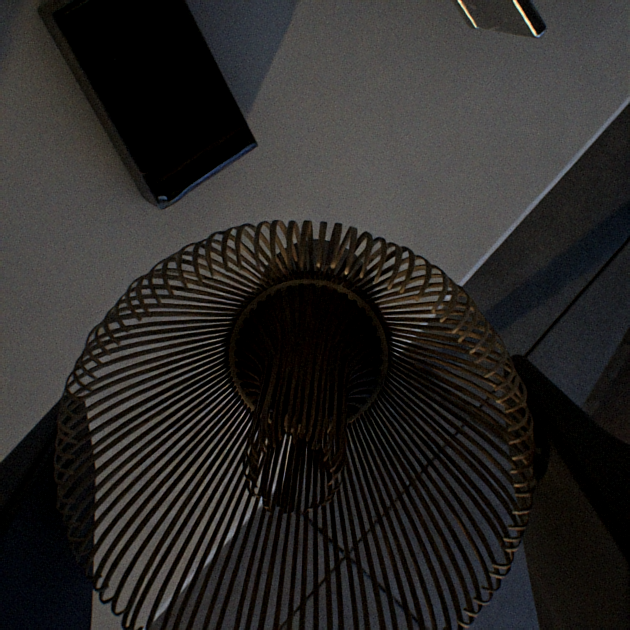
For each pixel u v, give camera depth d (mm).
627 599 107
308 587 1524
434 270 375
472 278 1503
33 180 302
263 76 325
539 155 382
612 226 1597
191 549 361
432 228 369
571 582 128
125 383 333
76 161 306
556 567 135
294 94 332
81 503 146
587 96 384
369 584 1574
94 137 307
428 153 360
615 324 1656
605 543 113
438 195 367
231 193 331
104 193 313
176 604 1429
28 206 304
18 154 298
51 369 320
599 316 1635
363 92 342
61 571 140
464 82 359
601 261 1606
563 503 128
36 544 132
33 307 313
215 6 312
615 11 380
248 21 318
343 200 350
